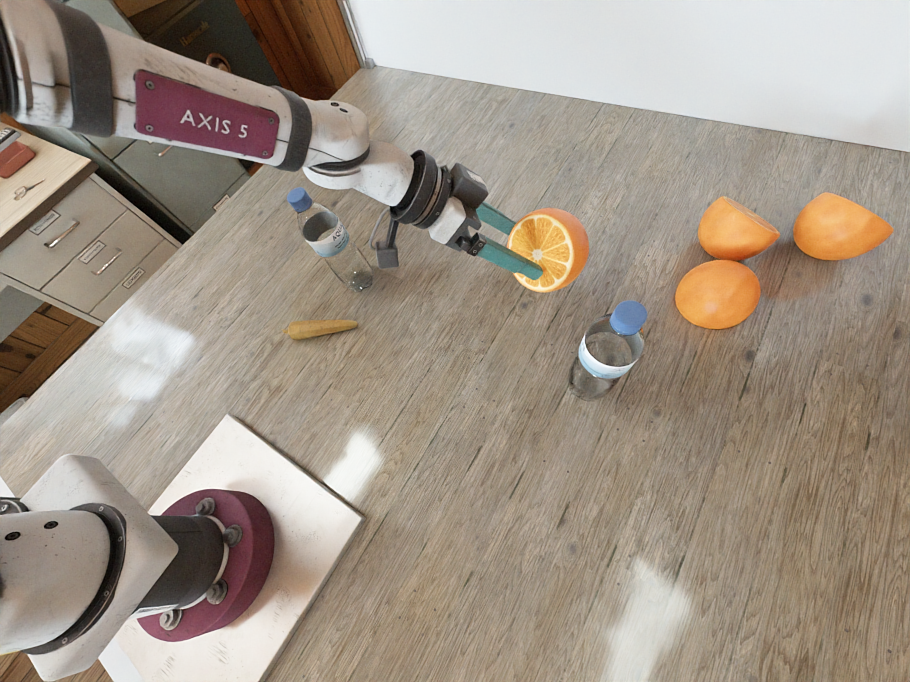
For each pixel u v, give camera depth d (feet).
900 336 1.555
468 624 1.400
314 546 1.569
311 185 2.718
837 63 1.800
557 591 1.393
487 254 1.260
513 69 2.664
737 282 1.558
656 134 2.306
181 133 0.709
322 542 1.571
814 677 1.174
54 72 0.546
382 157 1.045
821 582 1.268
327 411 1.896
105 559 1.046
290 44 6.961
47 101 0.552
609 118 2.445
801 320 1.657
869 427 1.436
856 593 1.240
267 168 2.911
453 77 2.973
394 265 1.340
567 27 2.273
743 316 1.611
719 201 1.698
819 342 1.603
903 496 1.327
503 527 1.519
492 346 1.883
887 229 1.504
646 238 1.992
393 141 2.764
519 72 2.658
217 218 2.754
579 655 1.302
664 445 1.541
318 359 2.044
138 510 1.219
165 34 4.409
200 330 2.300
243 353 2.159
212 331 2.278
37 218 3.478
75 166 3.612
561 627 1.345
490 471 1.623
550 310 1.911
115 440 2.060
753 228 1.594
